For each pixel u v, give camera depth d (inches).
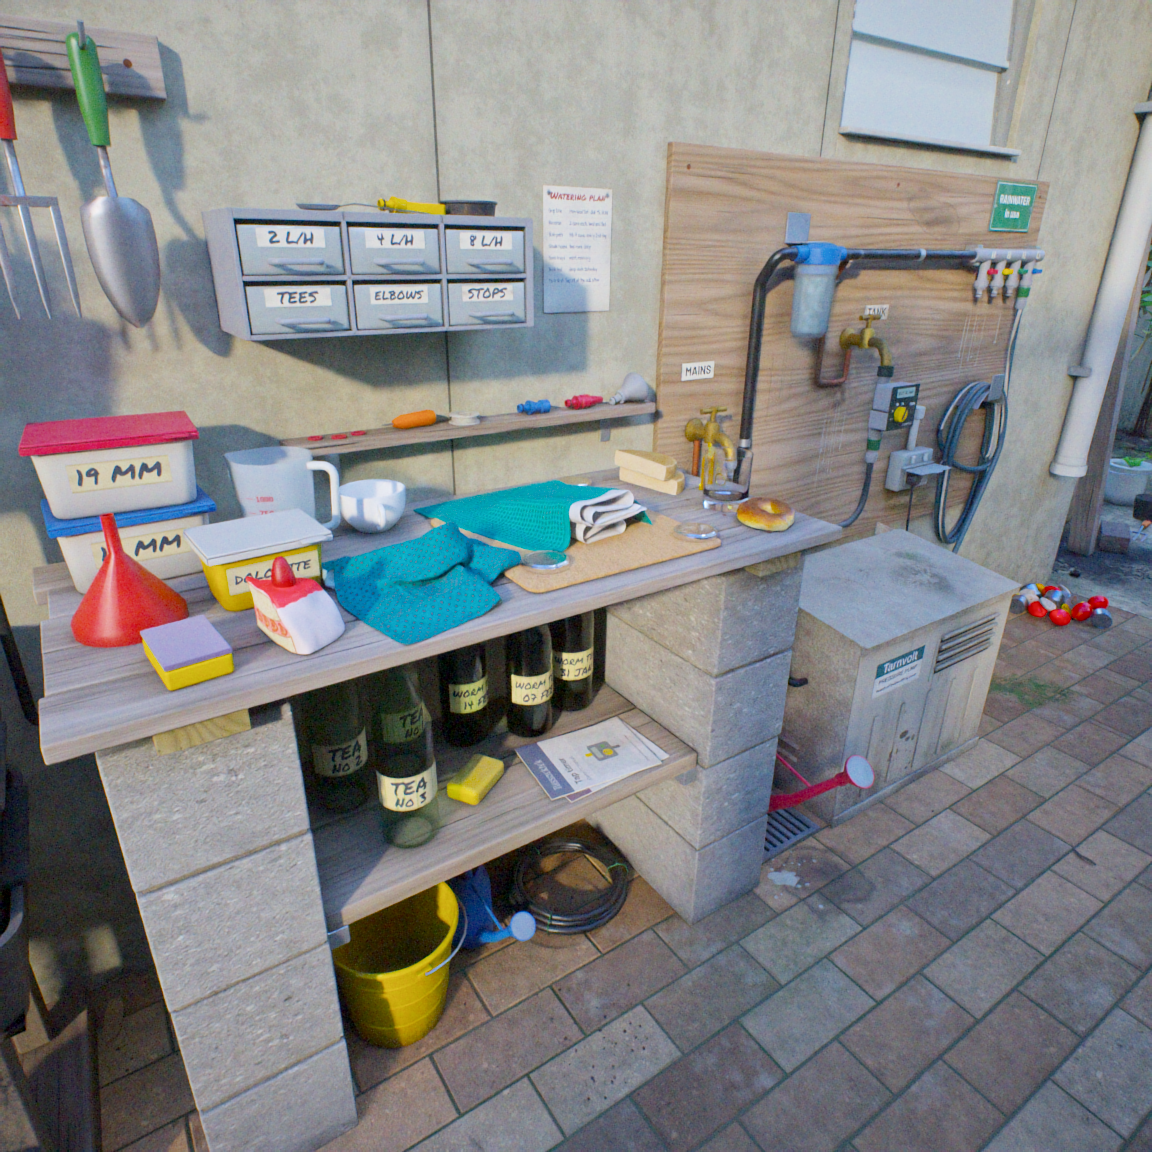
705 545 45.09
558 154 51.94
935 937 57.92
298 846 36.30
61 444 35.27
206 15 39.04
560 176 52.55
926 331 79.93
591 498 44.43
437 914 52.54
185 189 40.96
